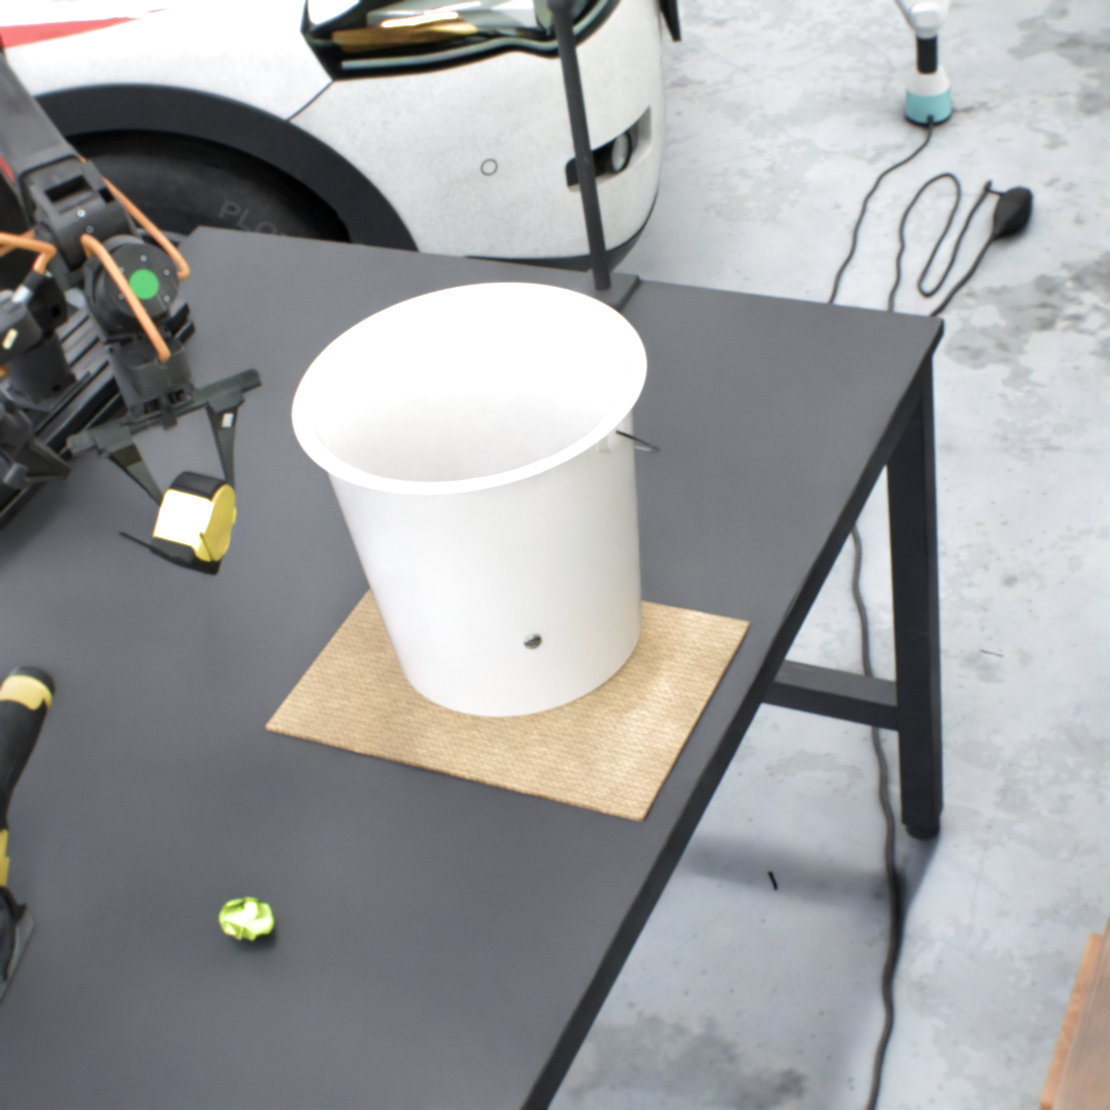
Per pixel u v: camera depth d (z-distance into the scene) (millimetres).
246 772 1629
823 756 2565
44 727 1707
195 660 1747
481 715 1632
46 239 1625
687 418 1921
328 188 2750
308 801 1593
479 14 2719
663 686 1631
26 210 1671
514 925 1463
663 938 2373
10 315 1446
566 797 1550
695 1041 2250
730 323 2038
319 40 2677
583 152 1995
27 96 1680
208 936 1497
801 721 2620
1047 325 3237
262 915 1487
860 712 2335
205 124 2658
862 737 2581
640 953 2360
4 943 1481
